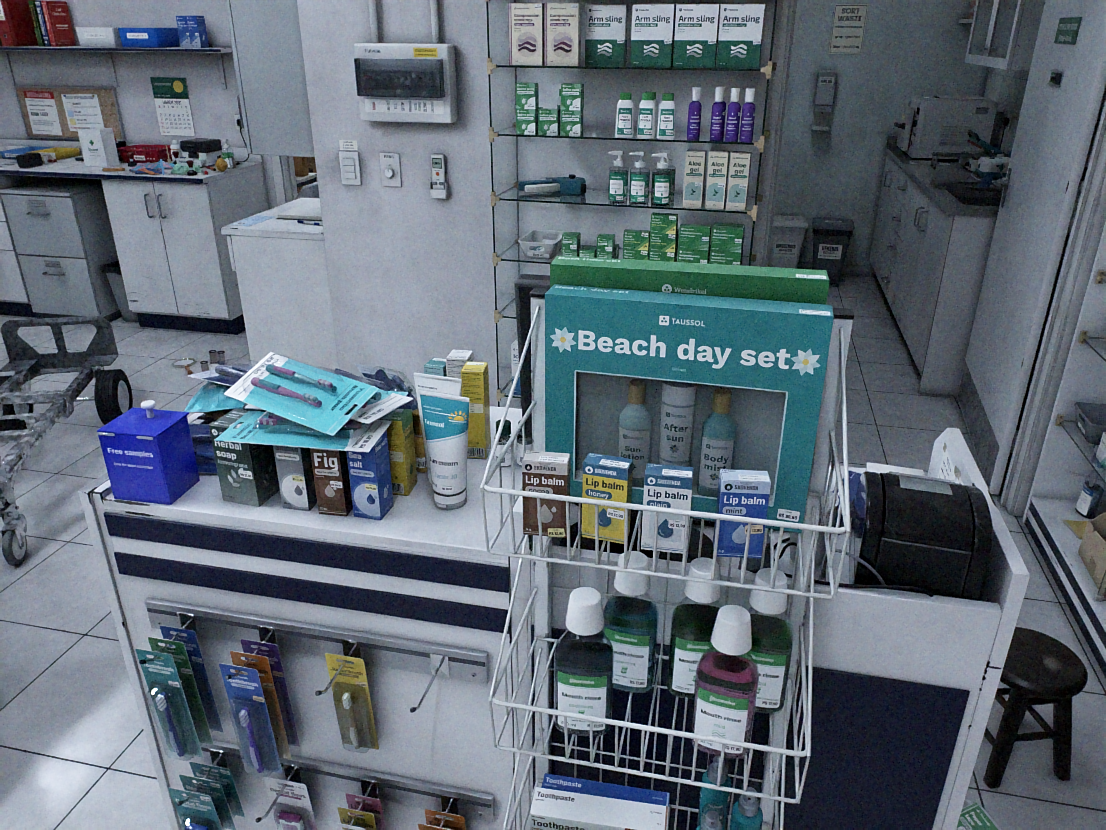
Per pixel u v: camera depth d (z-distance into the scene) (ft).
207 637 4.222
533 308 2.982
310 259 10.804
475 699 3.982
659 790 3.940
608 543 3.356
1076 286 8.853
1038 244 9.706
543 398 3.121
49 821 6.160
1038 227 9.798
